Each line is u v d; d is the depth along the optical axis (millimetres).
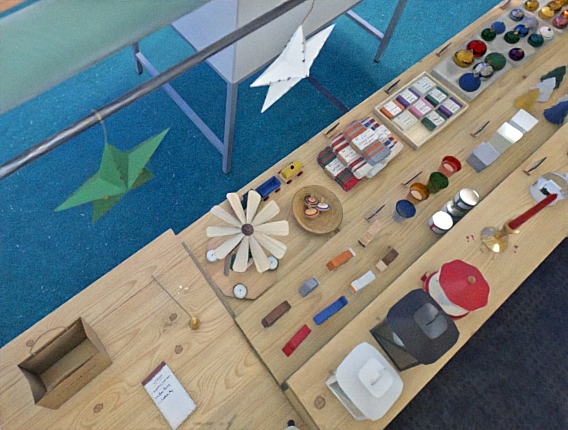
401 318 1145
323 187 1757
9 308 2329
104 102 3027
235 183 2671
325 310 1404
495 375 2092
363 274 1504
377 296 1462
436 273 1355
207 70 3149
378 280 1492
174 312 1477
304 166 1859
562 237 1434
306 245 1680
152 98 3032
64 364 1404
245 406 1329
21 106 3032
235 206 1453
